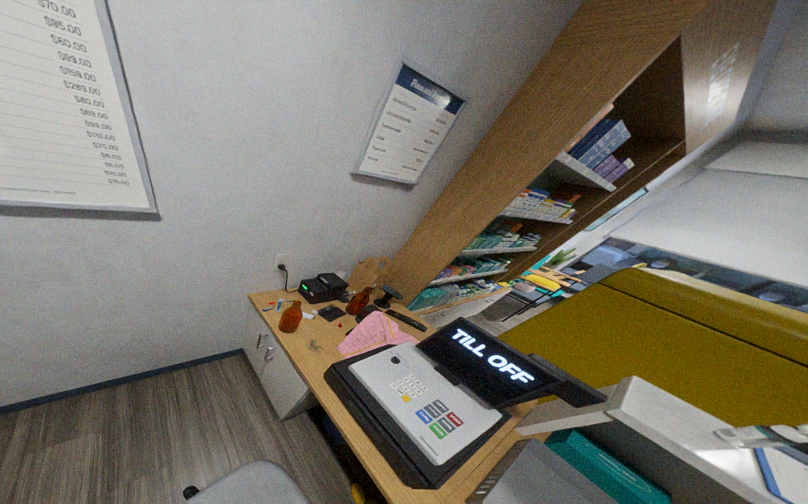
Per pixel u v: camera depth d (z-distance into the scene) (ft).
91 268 2.246
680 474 1.963
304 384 2.653
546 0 2.055
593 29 2.183
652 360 3.369
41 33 1.159
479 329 2.002
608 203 5.565
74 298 2.422
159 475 3.181
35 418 3.449
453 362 2.116
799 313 3.080
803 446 3.991
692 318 3.083
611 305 3.713
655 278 3.372
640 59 2.028
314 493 3.351
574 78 2.338
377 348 2.654
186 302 3.173
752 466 1.537
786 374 2.577
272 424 4.052
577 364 4.071
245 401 4.306
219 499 2.102
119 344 3.277
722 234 8.466
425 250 4.073
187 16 1.324
